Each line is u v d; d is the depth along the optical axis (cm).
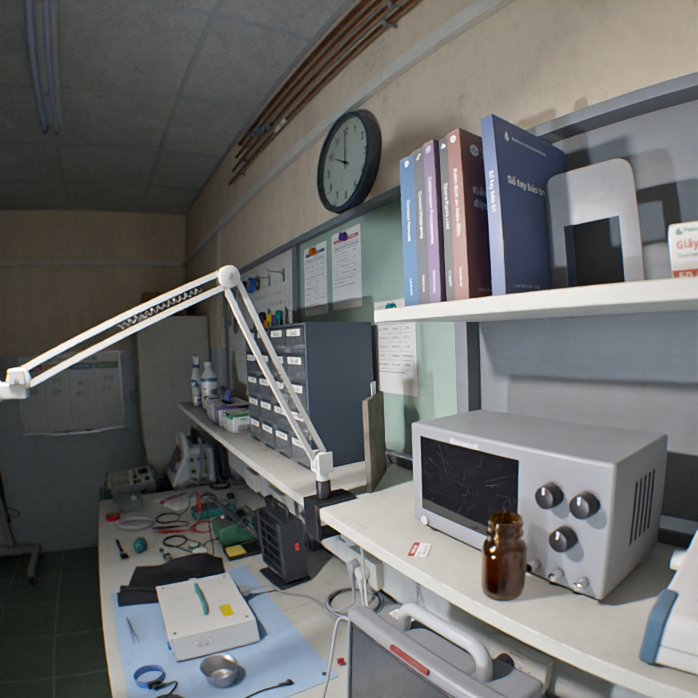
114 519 143.3
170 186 256.6
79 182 218.3
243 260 191.0
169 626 75.6
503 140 48.5
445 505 54.2
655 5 44.7
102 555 114.5
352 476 84.0
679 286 29.3
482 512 48.7
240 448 106.4
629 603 35.3
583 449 40.8
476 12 69.9
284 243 150.5
